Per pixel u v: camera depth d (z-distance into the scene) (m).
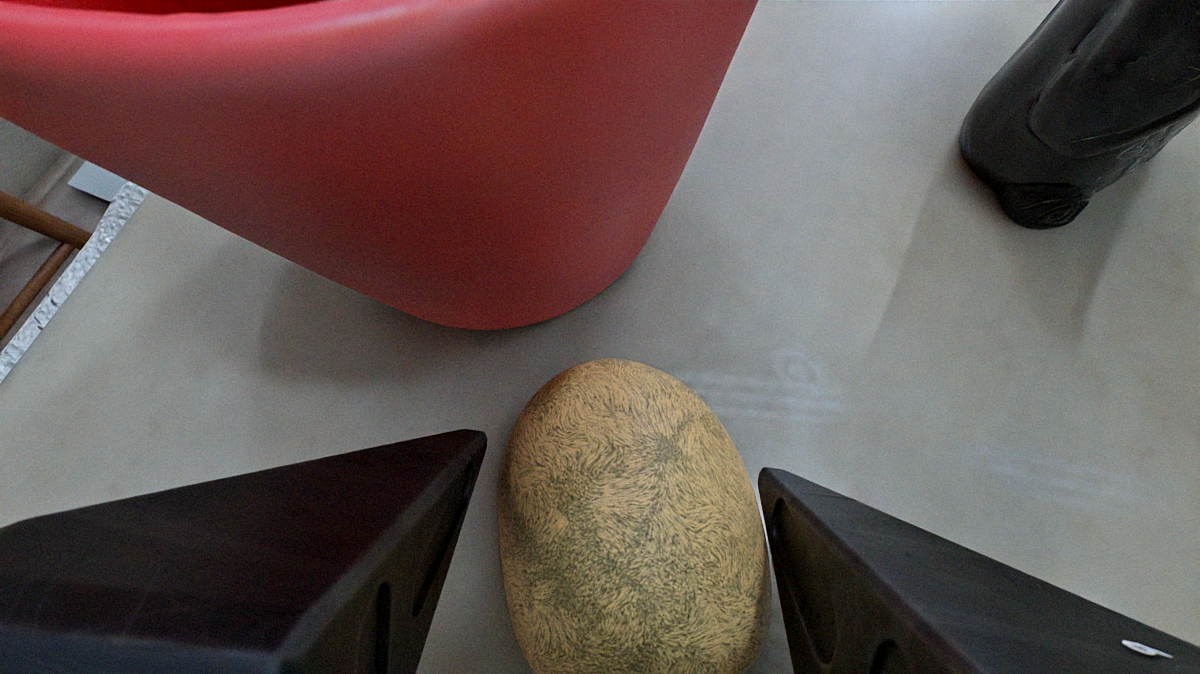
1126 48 0.100
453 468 0.075
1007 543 0.116
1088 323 0.131
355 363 0.129
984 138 0.134
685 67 0.059
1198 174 0.144
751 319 0.132
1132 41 0.099
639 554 0.070
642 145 0.069
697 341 0.130
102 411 0.126
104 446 0.123
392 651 0.056
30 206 0.853
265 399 0.126
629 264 0.130
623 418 0.078
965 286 0.134
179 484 0.121
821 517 0.074
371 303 0.134
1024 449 0.122
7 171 1.090
